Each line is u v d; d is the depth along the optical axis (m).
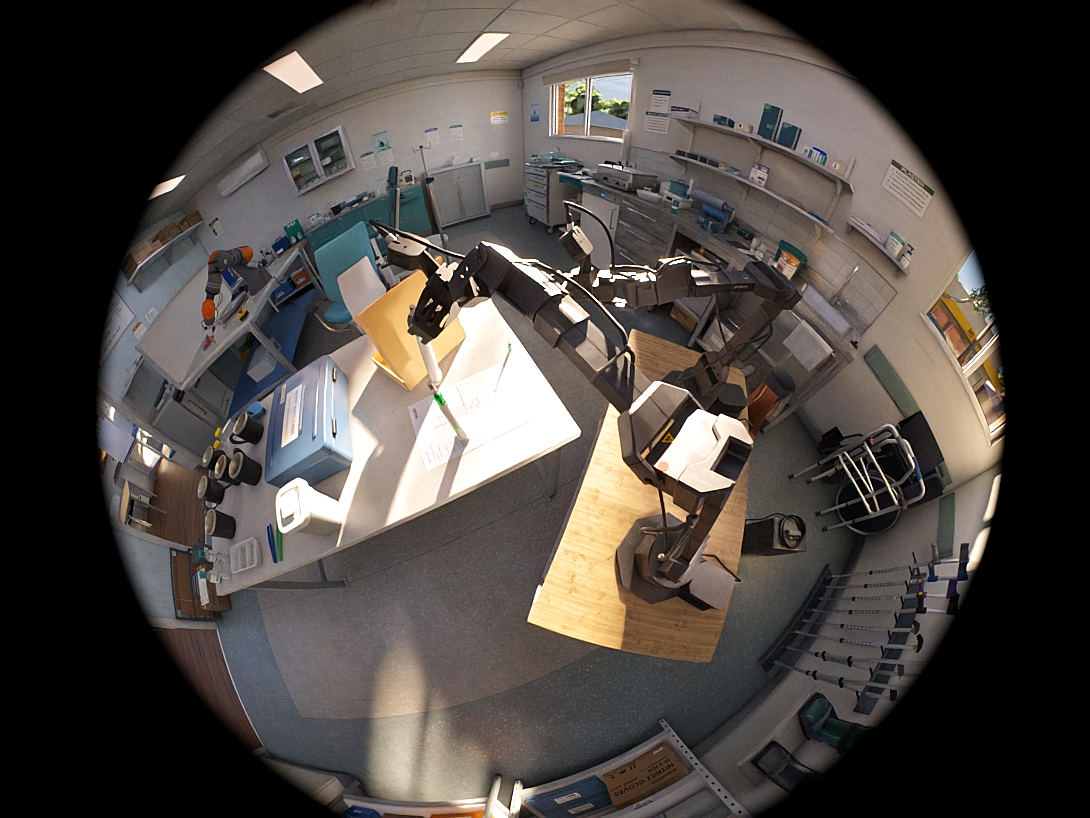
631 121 1.376
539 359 1.773
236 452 0.446
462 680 0.783
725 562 0.472
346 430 0.576
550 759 0.522
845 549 0.952
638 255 1.817
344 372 0.714
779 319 1.095
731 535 0.504
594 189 1.777
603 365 0.238
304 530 0.371
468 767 0.450
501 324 0.804
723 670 0.741
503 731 0.626
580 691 0.772
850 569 0.812
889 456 0.687
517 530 1.211
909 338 0.494
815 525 1.099
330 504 0.457
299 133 0.961
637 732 0.601
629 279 0.354
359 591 0.969
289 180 1.402
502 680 0.801
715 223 1.150
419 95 1.468
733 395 0.654
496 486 1.327
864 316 0.768
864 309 0.750
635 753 0.460
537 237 2.894
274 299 2.474
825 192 0.597
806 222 0.845
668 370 0.763
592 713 0.695
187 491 0.959
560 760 0.517
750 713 0.486
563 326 0.240
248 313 0.990
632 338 0.832
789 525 0.881
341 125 1.266
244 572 0.333
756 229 1.202
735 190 1.154
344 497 0.507
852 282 0.757
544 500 1.292
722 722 0.536
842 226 0.631
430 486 0.537
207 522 0.304
